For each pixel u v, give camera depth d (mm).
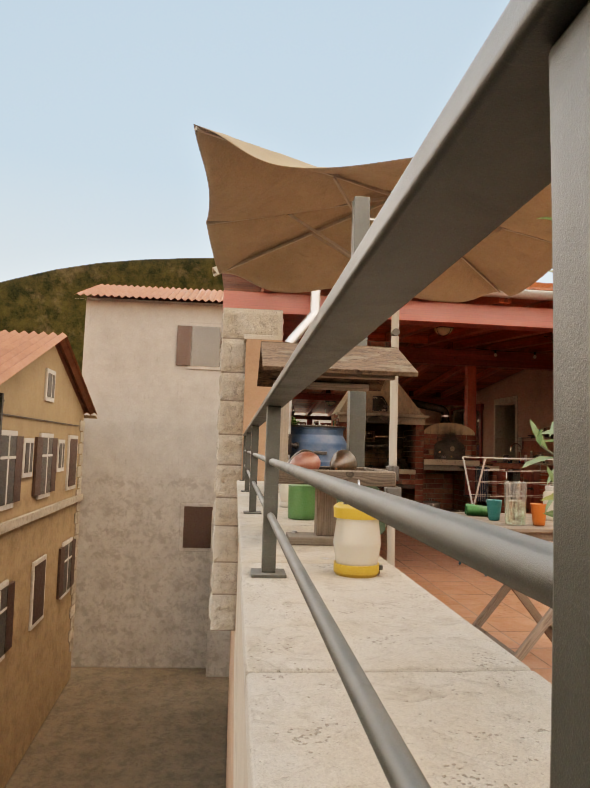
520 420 11722
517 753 491
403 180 201
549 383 10671
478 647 766
